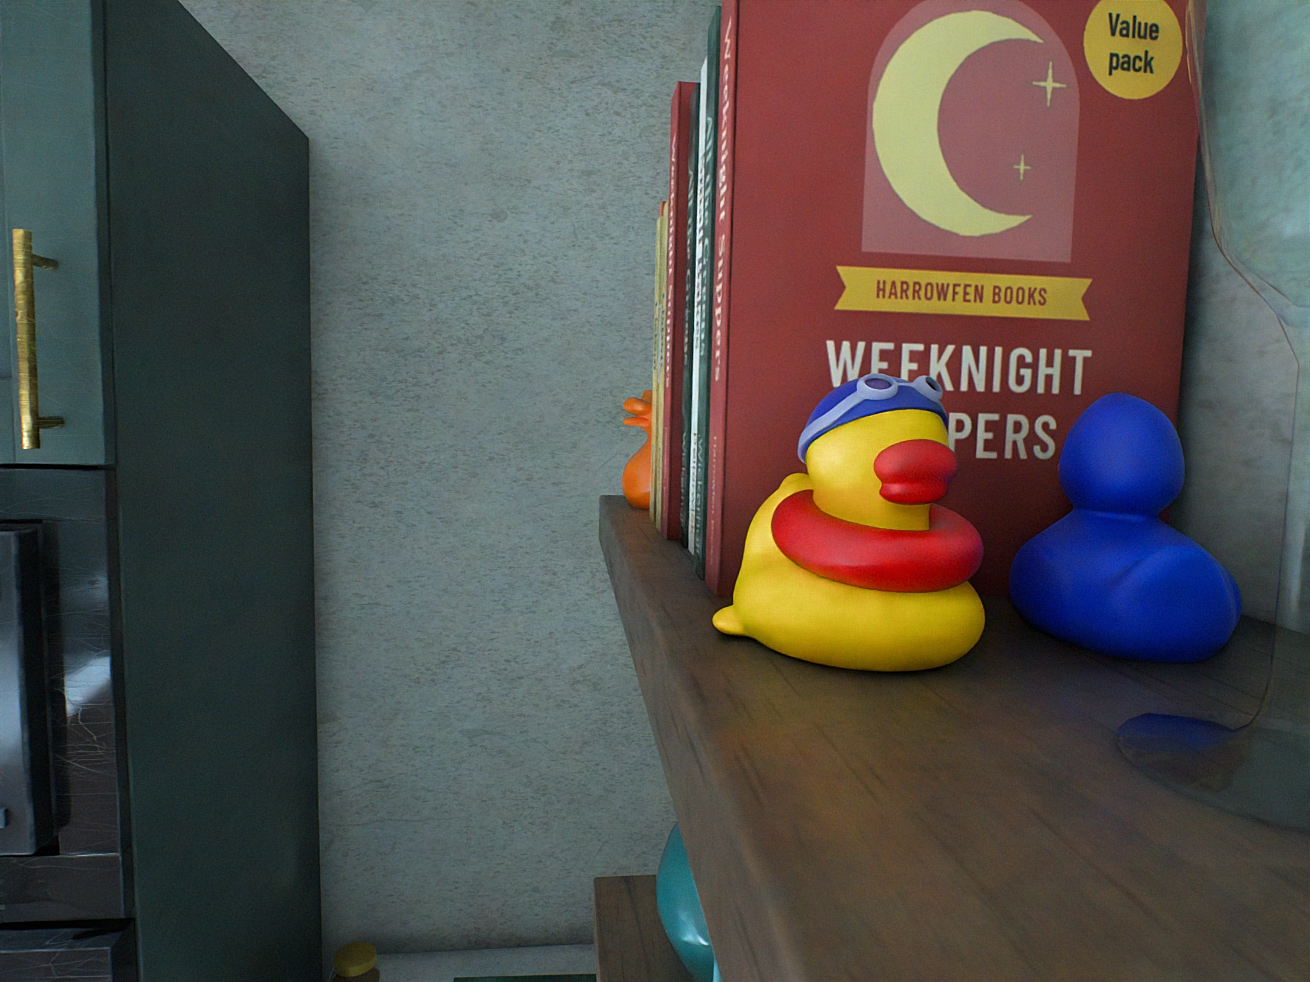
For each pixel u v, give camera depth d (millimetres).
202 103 855
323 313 1245
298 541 1197
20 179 656
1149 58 330
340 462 1268
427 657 1312
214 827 909
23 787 672
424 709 1320
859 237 322
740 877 147
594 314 1294
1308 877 135
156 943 776
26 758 671
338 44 1212
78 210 664
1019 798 161
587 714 1353
